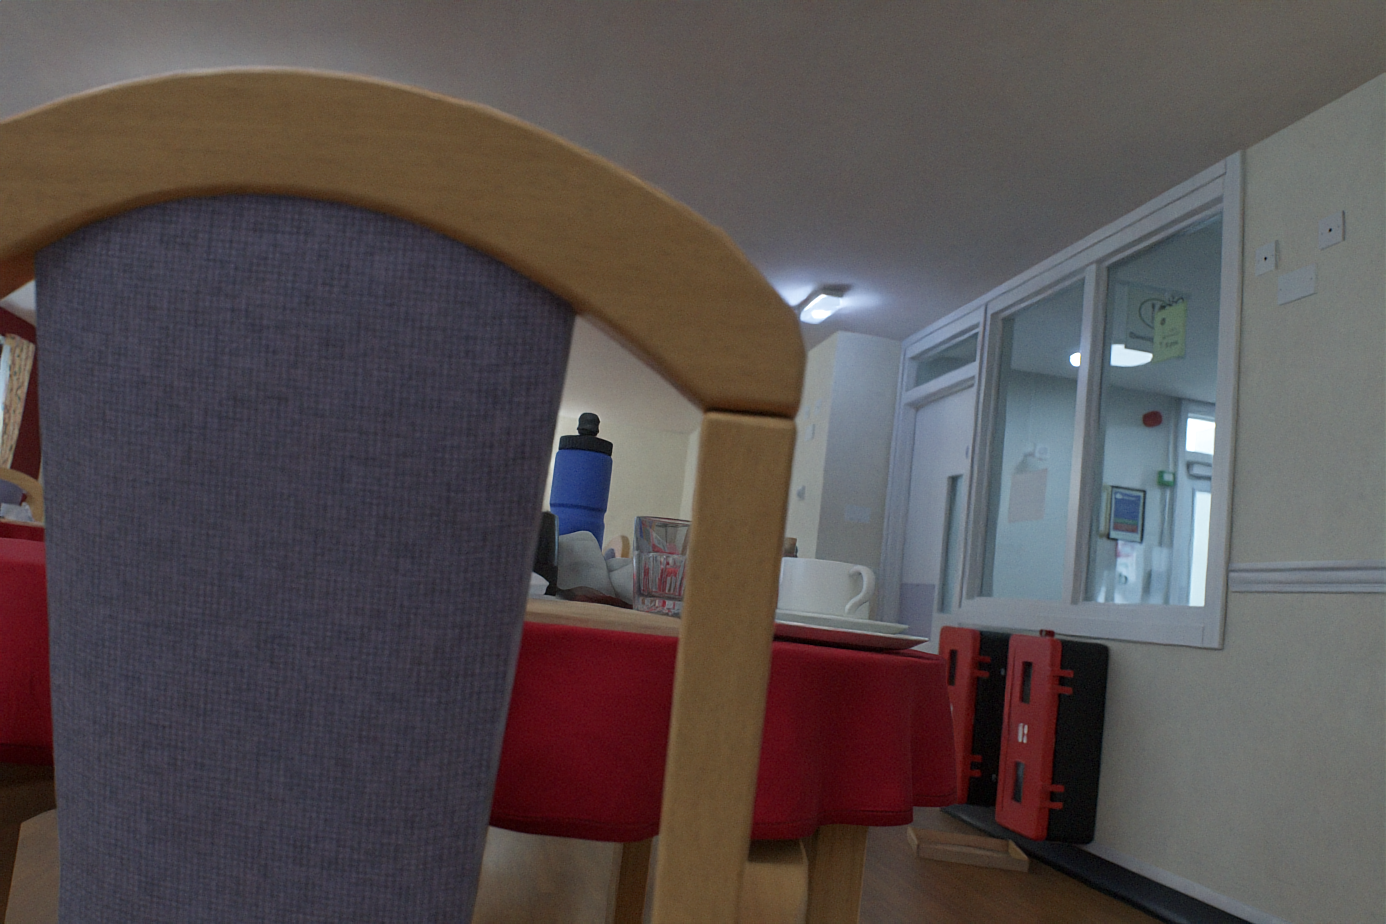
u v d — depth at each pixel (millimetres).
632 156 3774
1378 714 2385
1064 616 3793
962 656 4106
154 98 429
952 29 2727
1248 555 2921
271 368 438
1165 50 2674
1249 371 3017
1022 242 4150
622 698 624
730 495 429
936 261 4479
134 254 440
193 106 428
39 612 602
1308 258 2821
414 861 456
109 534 455
